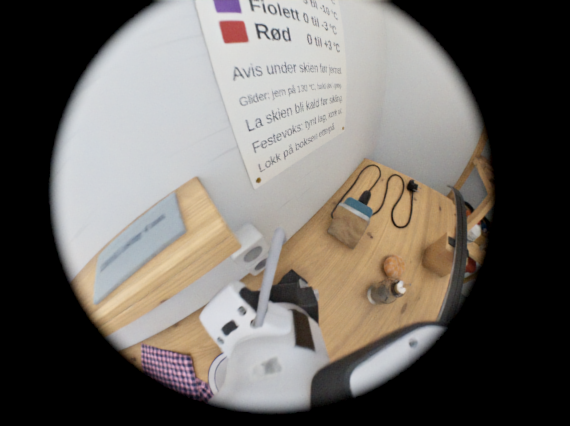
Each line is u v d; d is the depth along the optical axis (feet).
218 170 0.509
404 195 1.280
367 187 1.520
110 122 0.191
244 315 0.271
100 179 0.221
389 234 1.024
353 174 1.746
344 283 0.854
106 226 0.266
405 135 1.742
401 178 1.469
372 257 0.933
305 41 0.416
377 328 0.517
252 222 0.794
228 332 0.253
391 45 0.955
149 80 0.216
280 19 0.298
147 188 0.348
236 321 0.267
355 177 1.695
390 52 1.056
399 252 0.870
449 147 1.094
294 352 0.174
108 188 0.248
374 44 0.788
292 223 1.162
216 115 0.404
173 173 0.394
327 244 1.138
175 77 0.259
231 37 0.270
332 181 1.360
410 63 0.933
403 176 1.504
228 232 0.234
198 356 0.521
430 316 0.362
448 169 1.243
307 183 1.013
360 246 1.038
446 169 1.280
